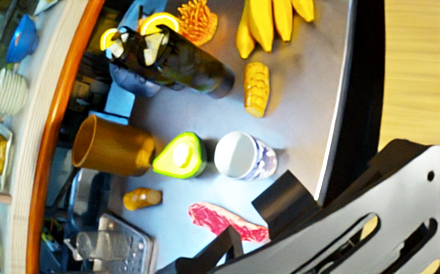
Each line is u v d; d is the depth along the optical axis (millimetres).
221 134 470
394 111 302
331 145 374
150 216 519
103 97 2243
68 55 489
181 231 470
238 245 167
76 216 1000
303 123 396
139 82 539
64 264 971
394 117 301
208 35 526
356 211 61
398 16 318
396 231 61
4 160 483
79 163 448
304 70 413
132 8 1141
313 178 370
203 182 468
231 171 376
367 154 1204
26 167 453
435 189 59
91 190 1050
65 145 1798
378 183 61
